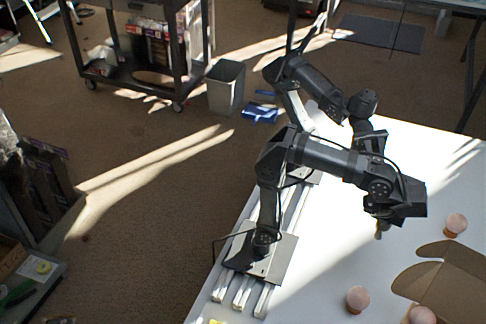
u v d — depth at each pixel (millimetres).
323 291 1211
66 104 3127
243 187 2543
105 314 1952
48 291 1991
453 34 4020
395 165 899
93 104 3131
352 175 911
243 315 1155
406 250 1316
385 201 920
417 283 1044
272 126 2971
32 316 1929
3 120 1652
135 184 2549
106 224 2328
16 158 1647
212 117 3037
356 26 4100
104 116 3028
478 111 3133
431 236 1357
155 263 2152
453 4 2386
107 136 2869
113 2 2600
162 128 2939
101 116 3028
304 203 1411
